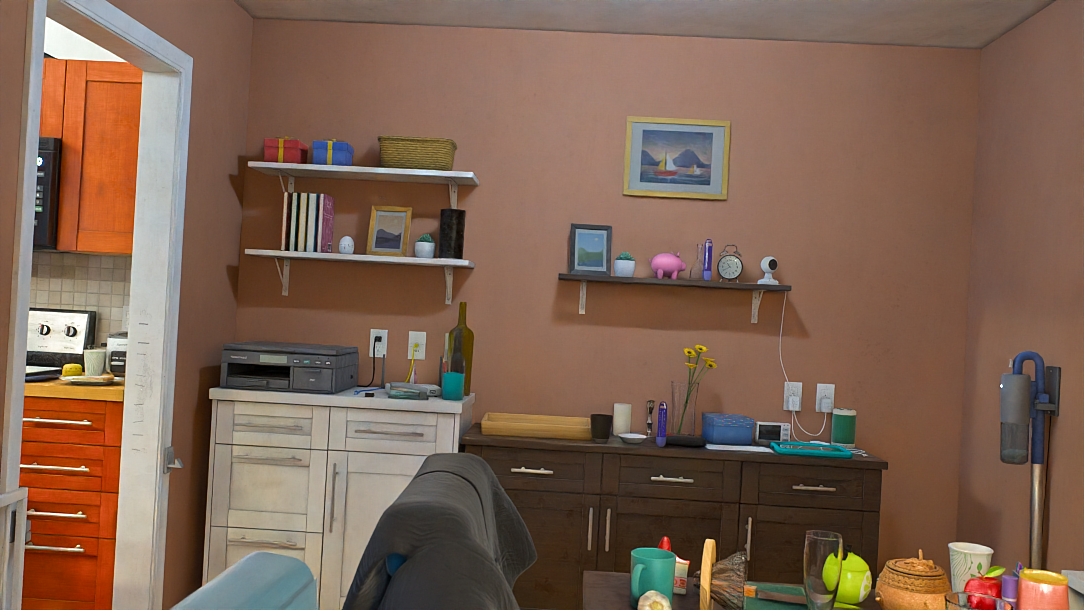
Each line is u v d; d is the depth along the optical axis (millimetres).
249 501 3416
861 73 3760
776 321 3765
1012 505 3274
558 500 3356
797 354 3760
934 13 3350
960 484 3717
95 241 3515
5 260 2280
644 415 3782
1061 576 1637
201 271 3469
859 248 3755
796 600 1672
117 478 3219
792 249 3765
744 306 3770
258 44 3856
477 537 1277
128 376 3183
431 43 3828
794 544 3329
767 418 3763
